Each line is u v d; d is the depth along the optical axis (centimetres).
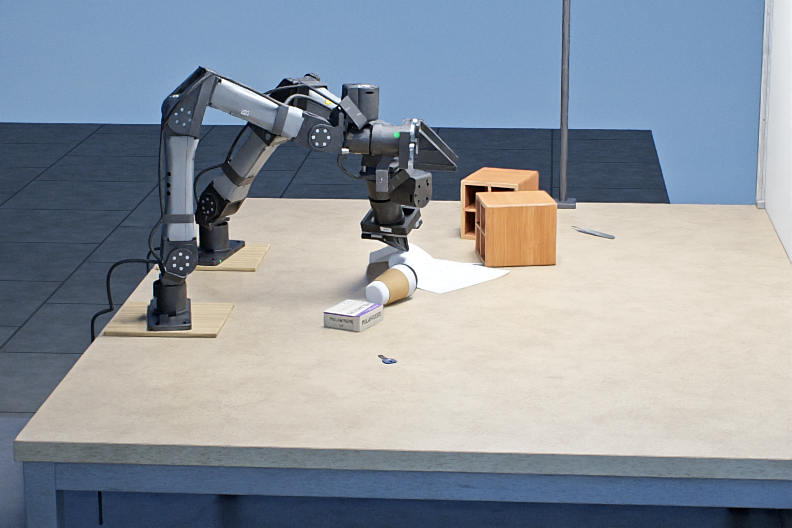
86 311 679.9
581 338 344.3
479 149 968.3
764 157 444.6
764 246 410.4
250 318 357.5
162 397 312.5
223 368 327.6
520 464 287.3
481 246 398.3
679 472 285.7
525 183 414.7
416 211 376.1
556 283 381.3
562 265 395.1
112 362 331.1
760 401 309.7
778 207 420.2
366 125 353.4
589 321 354.9
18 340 645.4
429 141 349.5
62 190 876.3
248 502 461.0
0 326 661.8
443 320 355.8
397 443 290.9
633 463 285.9
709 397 311.8
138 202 851.5
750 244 412.1
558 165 928.6
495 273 388.4
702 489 287.1
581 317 357.5
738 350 337.0
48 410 306.3
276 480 292.0
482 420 301.1
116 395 313.6
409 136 349.1
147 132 1016.4
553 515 452.4
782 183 413.7
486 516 451.9
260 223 432.5
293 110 348.8
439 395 313.2
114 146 978.7
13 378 605.1
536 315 358.9
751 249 407.8
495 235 391.7
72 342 643.0
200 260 392.1
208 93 342.1
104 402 310.1
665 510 455.3
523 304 366.4
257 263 393.7
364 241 415.7
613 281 382.6
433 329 350.1
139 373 325.0
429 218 436.9
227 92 344.7
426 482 290.2
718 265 394.8
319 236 420.3
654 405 307.9
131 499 463.1
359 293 374.4
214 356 334.4
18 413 572.0
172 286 351.0
